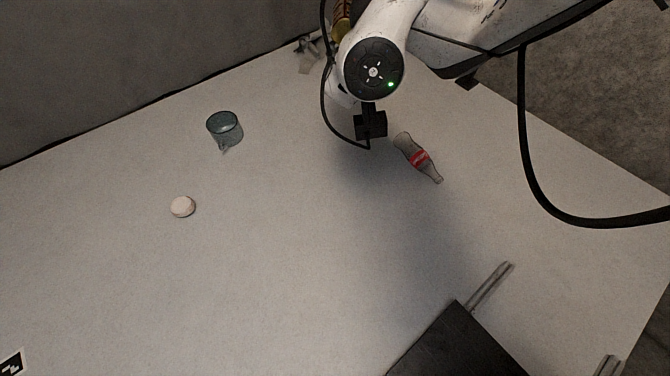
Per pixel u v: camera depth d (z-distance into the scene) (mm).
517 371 457
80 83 699
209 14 792
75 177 700
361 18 295
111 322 521
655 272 569
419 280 562
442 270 572
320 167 715
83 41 651
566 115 964
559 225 626
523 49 261
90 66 690
